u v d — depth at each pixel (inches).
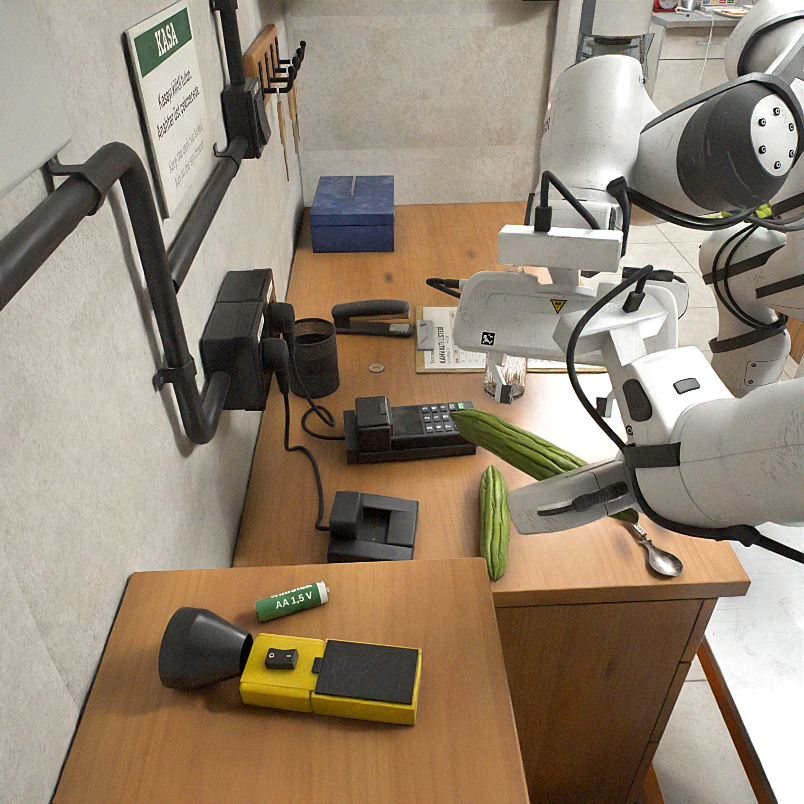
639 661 34.05
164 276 20.82
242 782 14.84
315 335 43.15
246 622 18.12
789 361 98.98
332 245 59.22
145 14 22.76
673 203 24.55
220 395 27.36
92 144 18.22
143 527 21.01
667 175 23.89
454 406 38.92
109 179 16.50
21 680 13.80
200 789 14.73
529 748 38.71
